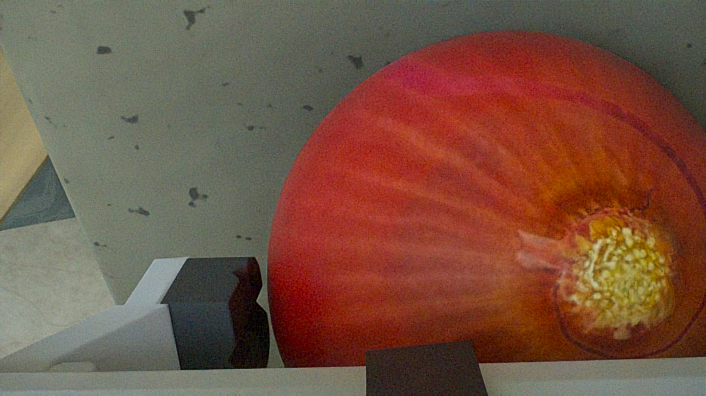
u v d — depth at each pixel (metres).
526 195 0.138
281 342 0.167
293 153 0.210
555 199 0.136
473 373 0.111
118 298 0.231
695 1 0.193
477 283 0.138
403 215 0.145
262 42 0.196
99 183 0.214
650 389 0.109
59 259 1.224
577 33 0.196
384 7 0.193
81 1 0.191
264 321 0.175
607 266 0.132
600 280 0.132
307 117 0.205
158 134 0.207
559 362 0.117
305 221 0.158
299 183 0.164
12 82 0.433
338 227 0.152
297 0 0.192
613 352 0.137
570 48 0.160
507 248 0.137
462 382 0.109
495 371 0.116
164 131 0.207
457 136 0.146
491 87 0.151
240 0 0.192
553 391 0.111
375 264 0.146
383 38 0.196
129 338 0.153
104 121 0.205
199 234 0.221
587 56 0.159
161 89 0.202
